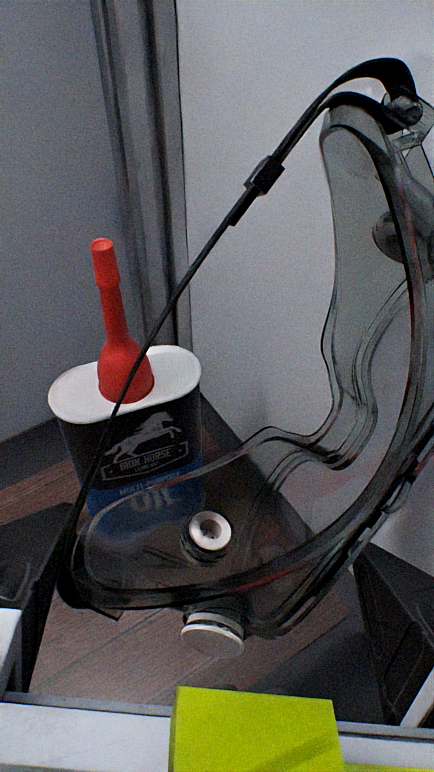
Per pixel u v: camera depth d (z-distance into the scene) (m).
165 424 0.387
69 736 0.098
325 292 0.333
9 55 0.345
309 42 0.263
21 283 0.452
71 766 0.094
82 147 0.408
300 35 0.266
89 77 0.380
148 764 0.096
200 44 0.337
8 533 0.156
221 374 0.523
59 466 0.531
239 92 0.324
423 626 0.140
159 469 0.423
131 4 0.328
